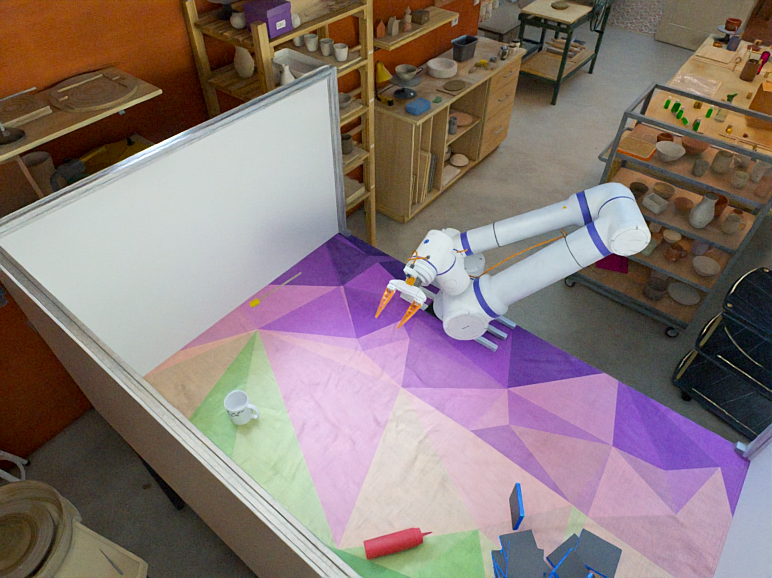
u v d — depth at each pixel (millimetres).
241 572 2291
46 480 2562
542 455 1758
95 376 1183
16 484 1984
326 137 2163
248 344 2068
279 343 2074
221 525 1295
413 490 1668
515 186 4390
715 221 2879
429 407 1882
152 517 2449
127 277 1695
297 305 2218
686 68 4273
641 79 5922
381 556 1528
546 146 4851
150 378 1948
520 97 5543
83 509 2468
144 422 1073
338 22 3044
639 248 1568
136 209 1607
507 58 4046
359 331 2124
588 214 1683
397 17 3454
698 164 2670
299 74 2430
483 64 3932
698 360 3028
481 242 1810
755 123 3569
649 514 1623
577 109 5377
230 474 861
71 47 1973
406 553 1535
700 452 1772
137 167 1513
